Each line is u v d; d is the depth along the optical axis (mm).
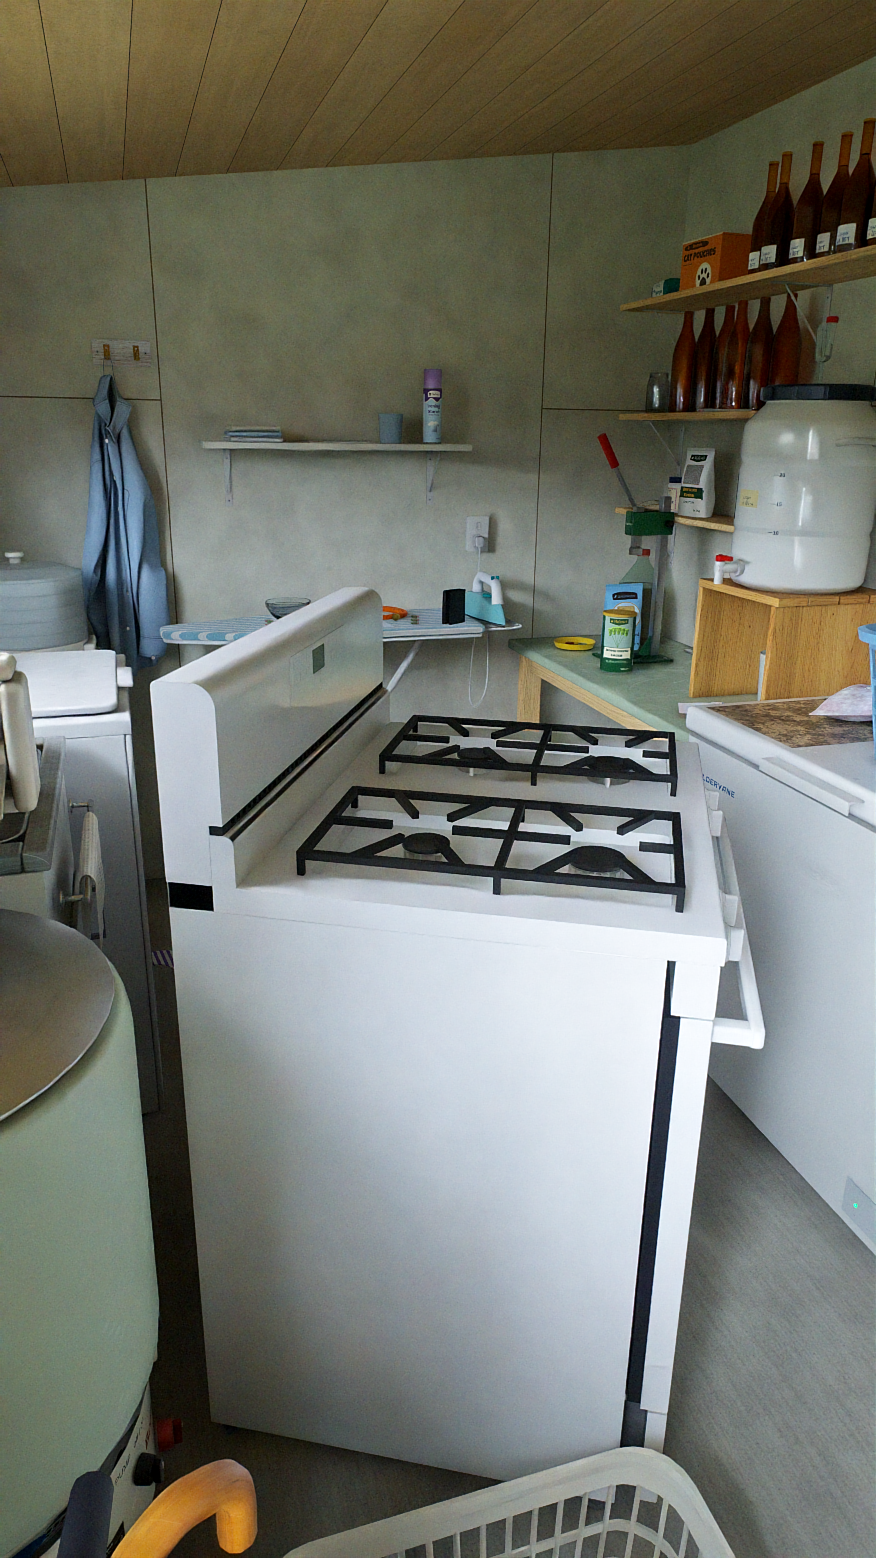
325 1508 1419
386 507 3233
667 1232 1249
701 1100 1181
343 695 1641
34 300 2766
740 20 2029
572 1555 1364
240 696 1211
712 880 1252
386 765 1663
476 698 3537
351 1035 1244
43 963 1089
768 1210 1977
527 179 3050
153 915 3133
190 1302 1749
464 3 1763
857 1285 1805
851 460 2301
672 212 3212
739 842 2128
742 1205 1989
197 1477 523
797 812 1931
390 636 2994
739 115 2847
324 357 3036
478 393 3207
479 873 1199
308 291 2966
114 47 1773
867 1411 1572
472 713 3551
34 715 1886
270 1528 1392
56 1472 983
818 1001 1918
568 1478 1221
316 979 1228
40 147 2336
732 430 3086
